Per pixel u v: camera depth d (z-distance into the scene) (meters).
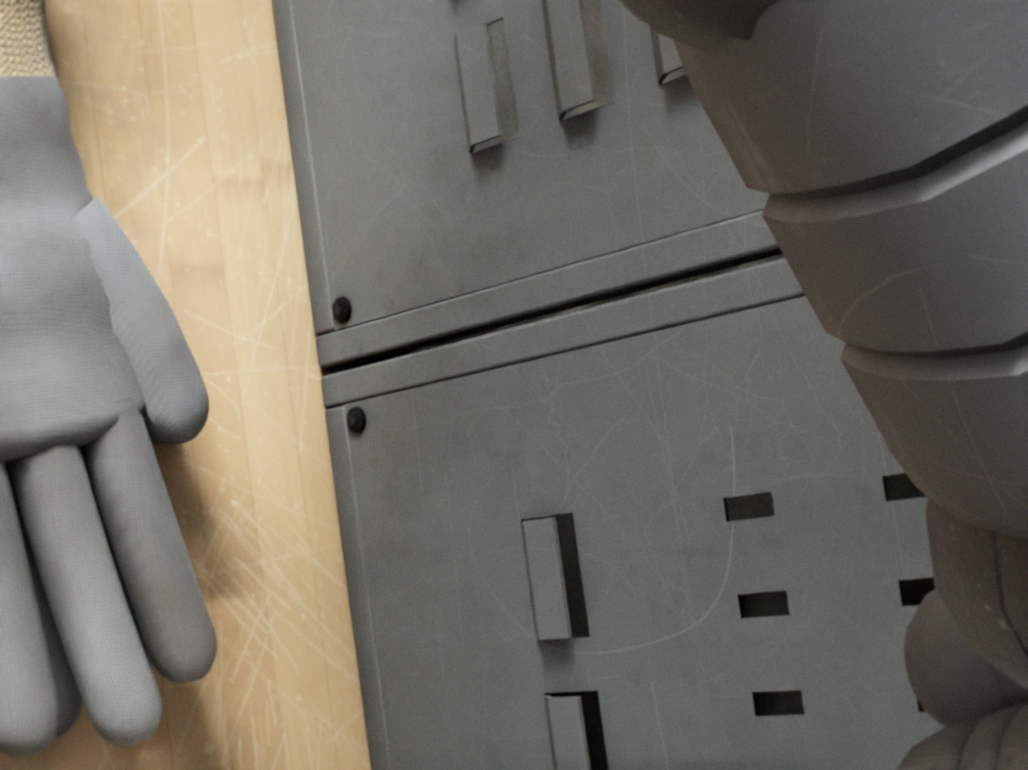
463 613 0.525
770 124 0.086
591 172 0.481
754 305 0.443
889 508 0.417
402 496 0.543
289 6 0.574
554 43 0.481
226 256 0.552
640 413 0.472
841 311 0.092
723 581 0.454
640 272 0.470
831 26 0.078
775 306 0.439
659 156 0.464
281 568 0.549
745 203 0.444
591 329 0.483
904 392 0.091
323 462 0.568
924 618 0.191
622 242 0.474
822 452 0.430
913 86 0.078
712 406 0.454
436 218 0.527
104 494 0.475
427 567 0.536
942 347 0.085
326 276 0.566
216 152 0.556
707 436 0.456
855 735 0.426
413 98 0.532
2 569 0.444
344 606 0.565
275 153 0.574
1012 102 0.078
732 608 0.452
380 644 0.554
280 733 0.538
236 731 0.527
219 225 0.552
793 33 0.080
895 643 0.417
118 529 0.475
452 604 0.529
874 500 0.420
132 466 0.478
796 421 0.435
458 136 0.519
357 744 0.560
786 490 0.438
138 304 0.488
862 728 0.425
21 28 0.472
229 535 0.536
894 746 0.419
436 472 0.532
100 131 0.525
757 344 0.443
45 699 0.445
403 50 0.535
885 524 0.418
